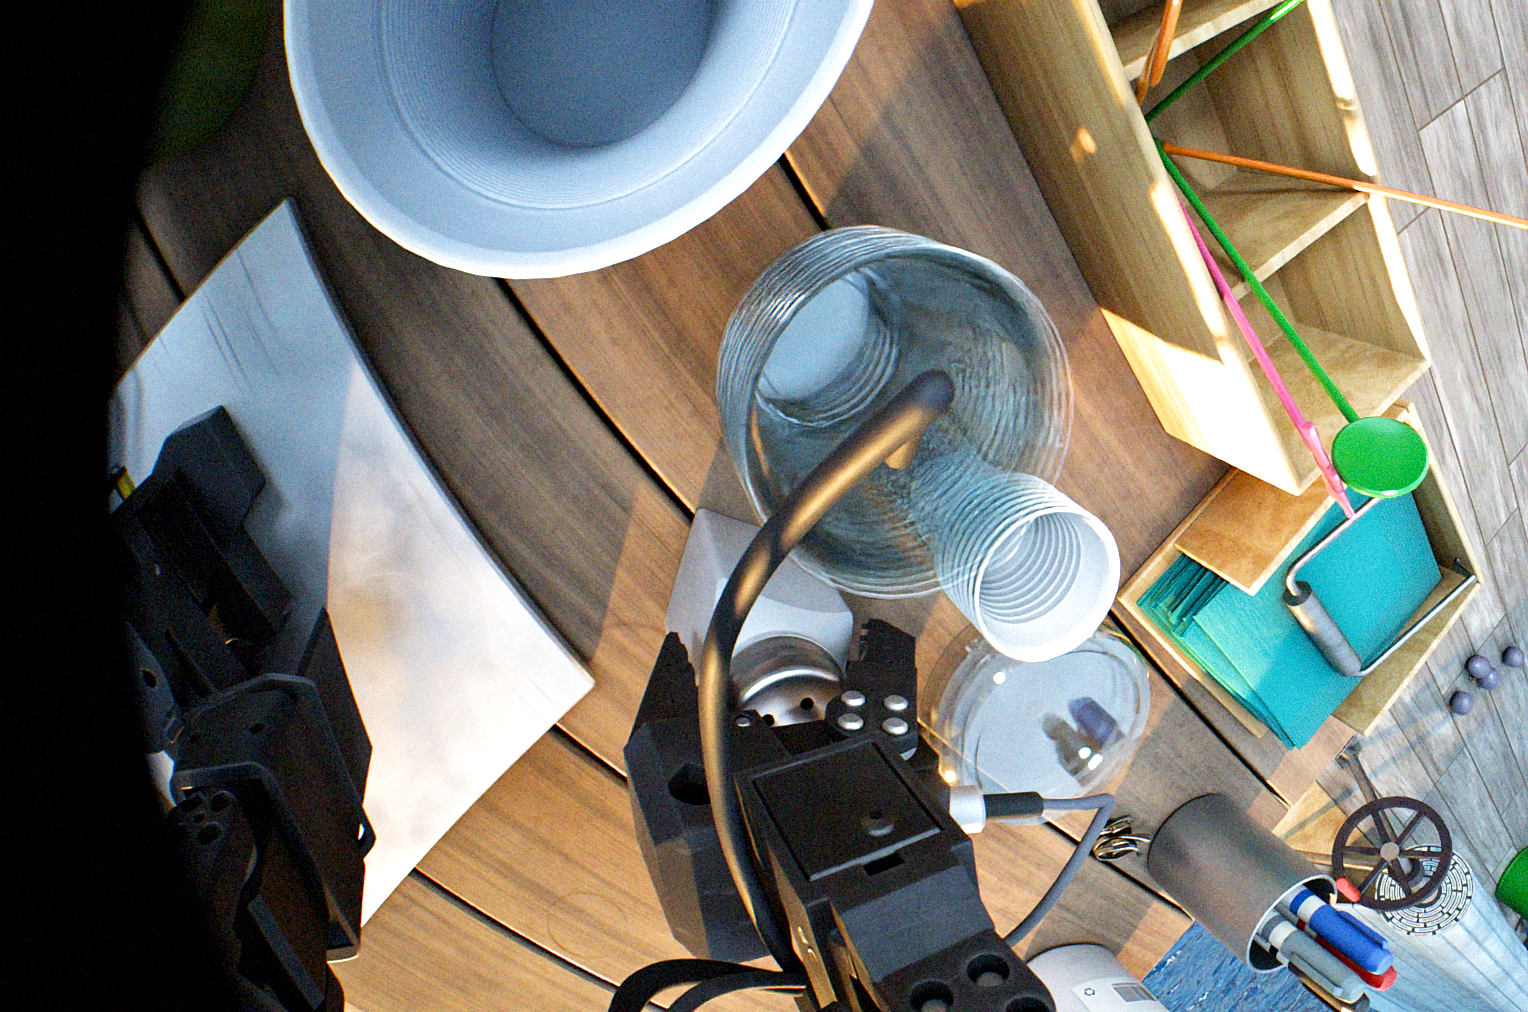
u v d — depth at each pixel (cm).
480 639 15.4
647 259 18.8
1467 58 157.0
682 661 16.1
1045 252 29.8
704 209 9.2
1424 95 151.2
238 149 6.2
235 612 6.9
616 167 12.0
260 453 8.3
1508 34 164.1
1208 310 26.4
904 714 16.3
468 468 15.1
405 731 13.0
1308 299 37.9
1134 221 25.7
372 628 12.1
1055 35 21.4
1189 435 34.9
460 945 14.3
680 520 21.5
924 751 16.4
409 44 6.5
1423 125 153.8
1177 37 22.6
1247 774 47.9
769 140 9.8
